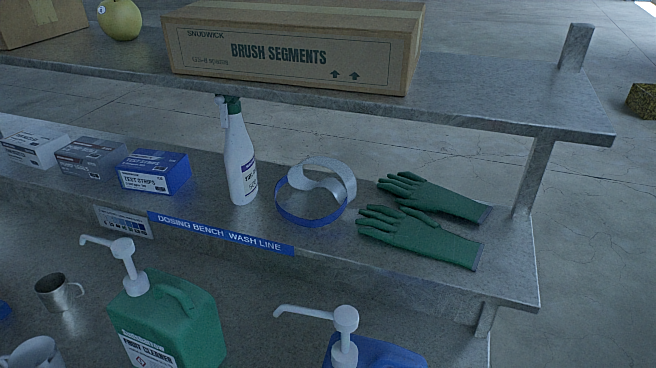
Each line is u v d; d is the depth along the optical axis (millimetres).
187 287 886
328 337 1055
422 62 703
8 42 772
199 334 866
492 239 786
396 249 765
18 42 789
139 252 1321
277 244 784
